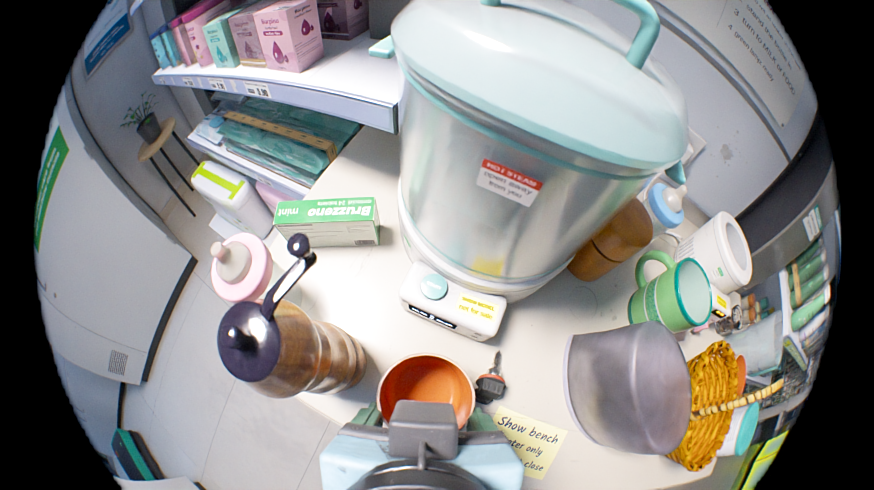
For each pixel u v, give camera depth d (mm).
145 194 1017
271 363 106
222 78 282
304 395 249
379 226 344
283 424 881
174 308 1019
